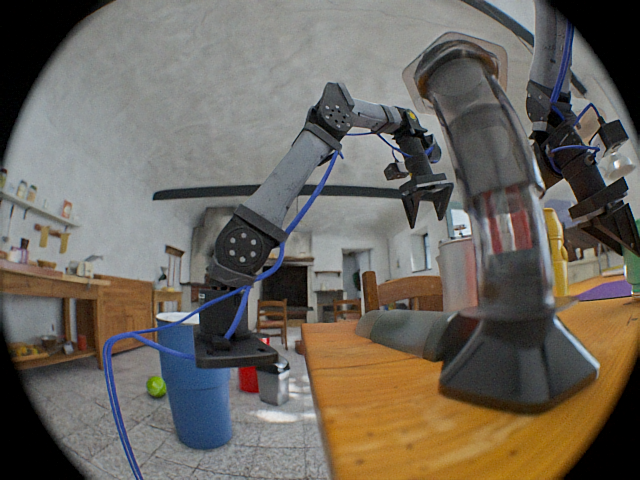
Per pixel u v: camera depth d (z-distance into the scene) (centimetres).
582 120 34.6
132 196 264.9
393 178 57.9
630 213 10.3
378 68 163.4
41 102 67.7
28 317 78.9
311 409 132.8
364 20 113.5
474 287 31.4
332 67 166.6
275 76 173.0
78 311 149.1
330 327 39.8
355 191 356.3
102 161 188.0
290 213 550.0
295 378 194.1
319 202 491.3
